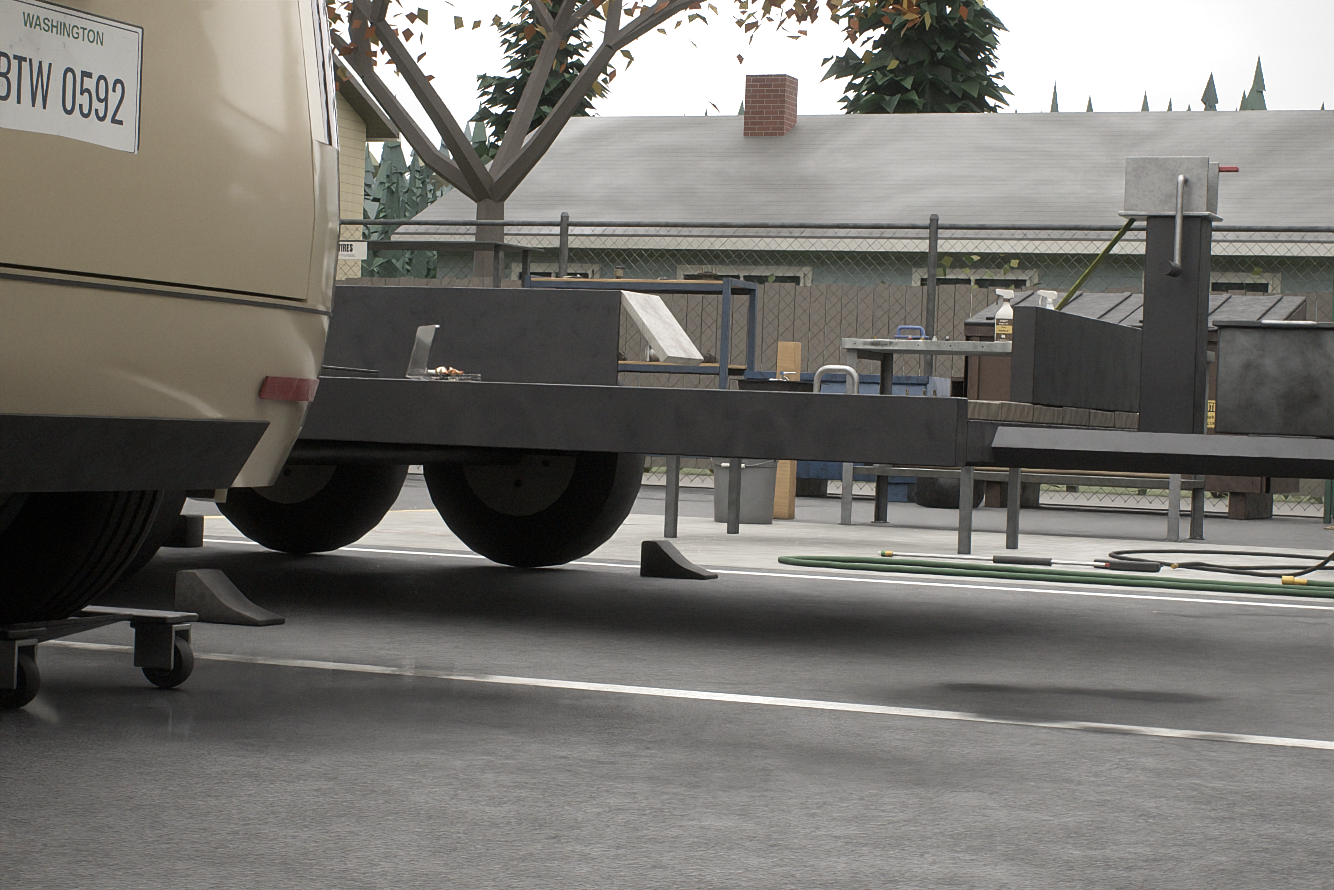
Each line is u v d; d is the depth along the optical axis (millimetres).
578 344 7526
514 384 5295
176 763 3213
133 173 3139
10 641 3677
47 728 3508
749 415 5105
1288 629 6369
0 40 2901
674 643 5267
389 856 2596
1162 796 3259
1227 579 8636
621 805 3004
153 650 4047
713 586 7202
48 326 3018
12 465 3070
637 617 5937
